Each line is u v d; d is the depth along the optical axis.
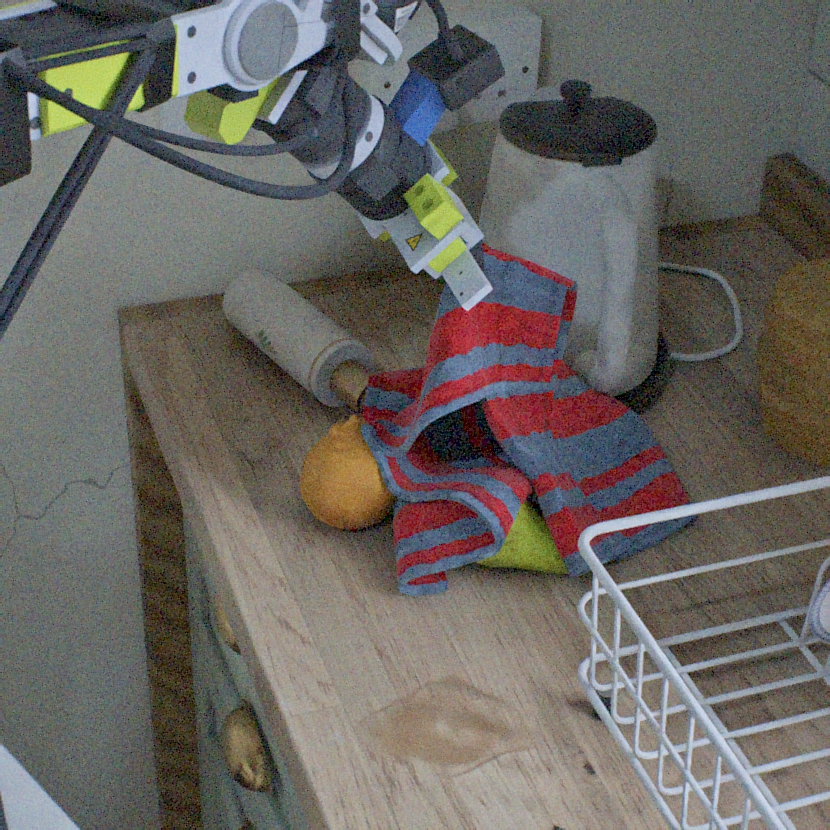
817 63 1.525
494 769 0.998
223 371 1.354
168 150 0.757
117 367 1.467
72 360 1.448
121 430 1.504
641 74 1.486
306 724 1.025
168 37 0.812
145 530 1.537
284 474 1.239
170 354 1.373
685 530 1.196
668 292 1.480
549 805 0.976
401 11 0.961
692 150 1.550
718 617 1.118
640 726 1.031
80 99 0.798
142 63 0.807
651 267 1.280
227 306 1.376
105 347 1.452
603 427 1.237
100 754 1.708
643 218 1.247
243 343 1.390
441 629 1.101
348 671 1.065
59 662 1.625
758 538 1.190
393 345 1.394
